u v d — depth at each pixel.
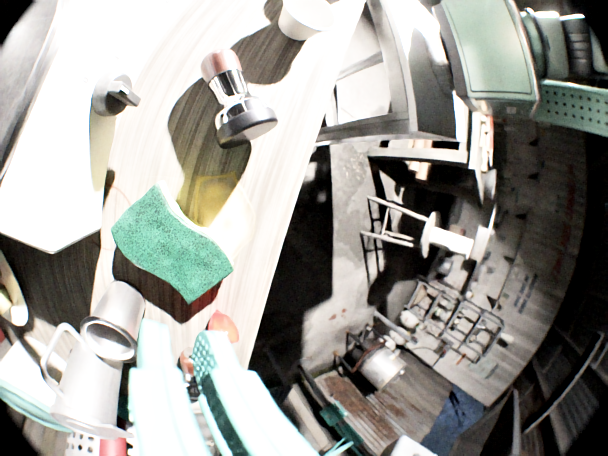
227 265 0.160
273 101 0.159
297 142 0.186
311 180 1.099
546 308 0.816
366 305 1.928
